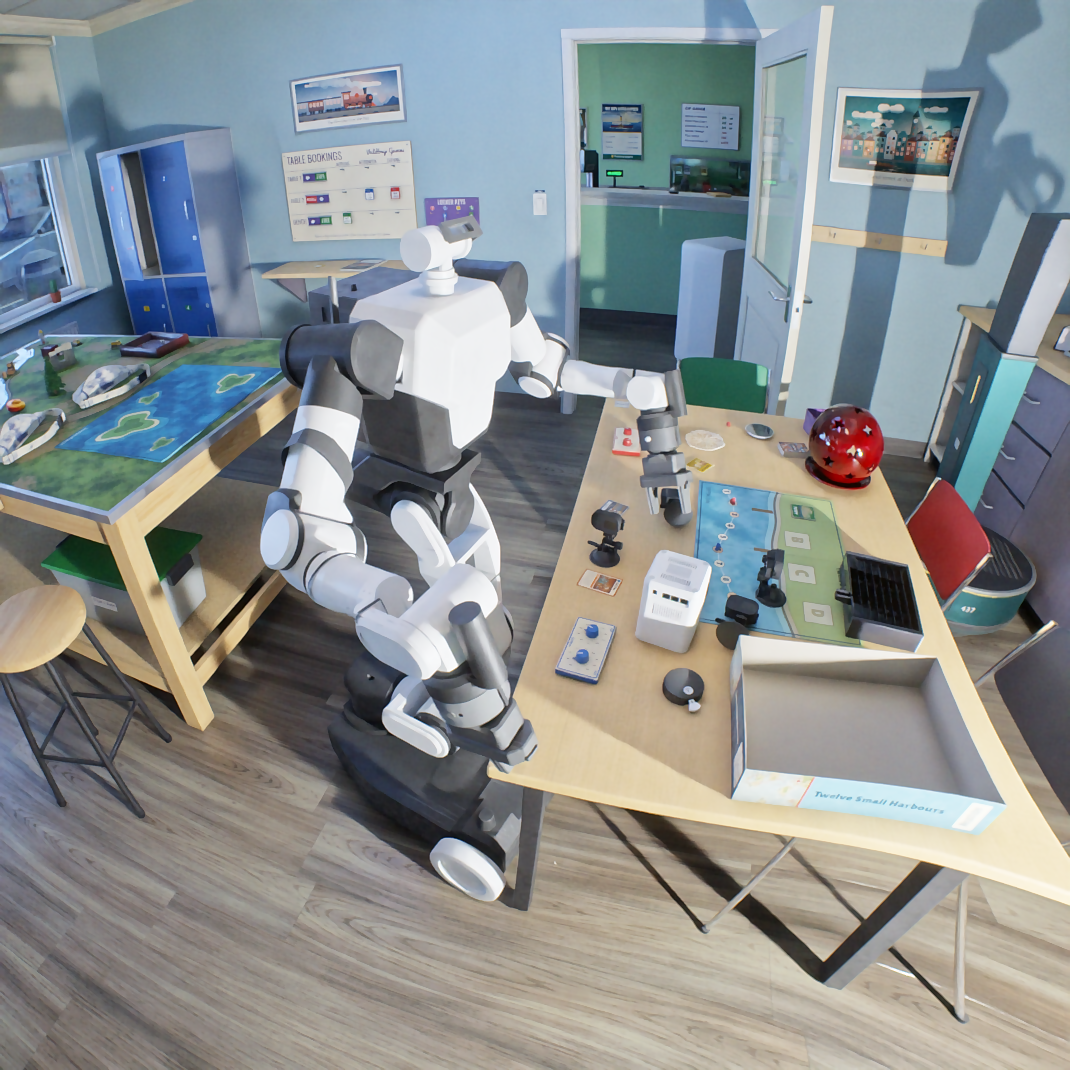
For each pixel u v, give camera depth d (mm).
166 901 1412
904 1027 1030
